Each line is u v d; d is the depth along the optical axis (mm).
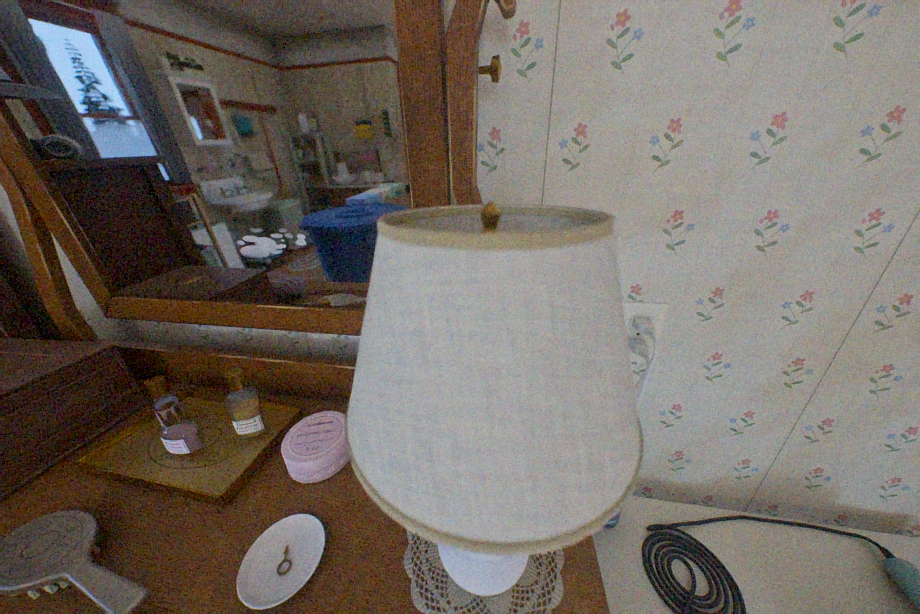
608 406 151
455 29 299
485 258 128
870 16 307
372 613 278
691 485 589
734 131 362
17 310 639
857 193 365
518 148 410
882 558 466
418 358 144
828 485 535
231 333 646
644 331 448
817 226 385
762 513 586
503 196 438
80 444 460
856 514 548
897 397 453
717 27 330
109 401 497
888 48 313
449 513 146
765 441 522
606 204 418
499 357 132
